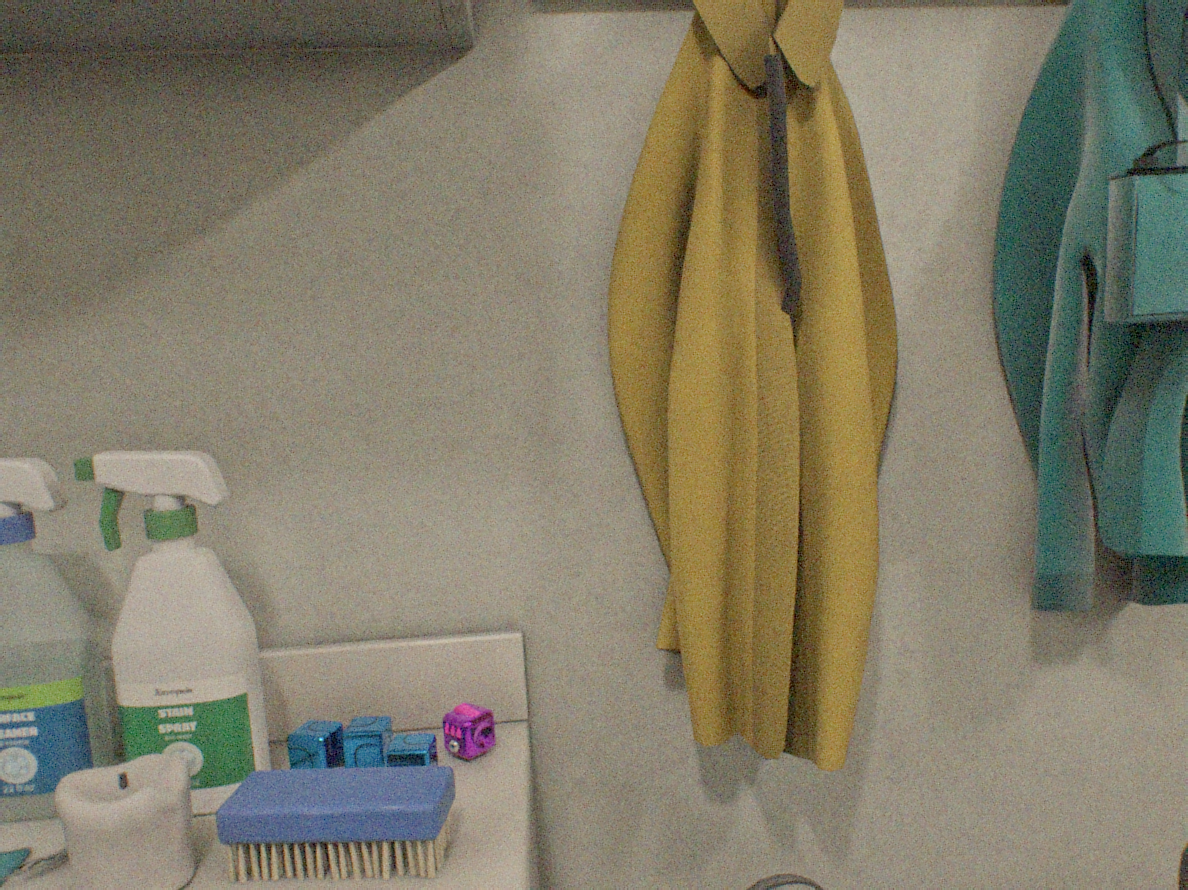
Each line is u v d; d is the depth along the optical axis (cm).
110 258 70.5
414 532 75.9
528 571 77.3
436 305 73.5
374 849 55.3
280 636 76.0
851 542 68.7
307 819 54.8
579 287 74.4
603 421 76.2
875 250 71.4
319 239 71.9
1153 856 87.3
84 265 70.4
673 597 74.3
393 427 74.5
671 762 81.0
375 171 71.6
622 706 79.8
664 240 68.8
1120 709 84.8
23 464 62.7
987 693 83.2
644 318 70.6
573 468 76.5
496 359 74.6
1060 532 75.6
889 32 74.0
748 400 67.4
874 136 75.1
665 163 67.3
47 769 63.9
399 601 76.6
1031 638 82.8
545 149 72.6
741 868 83.2
